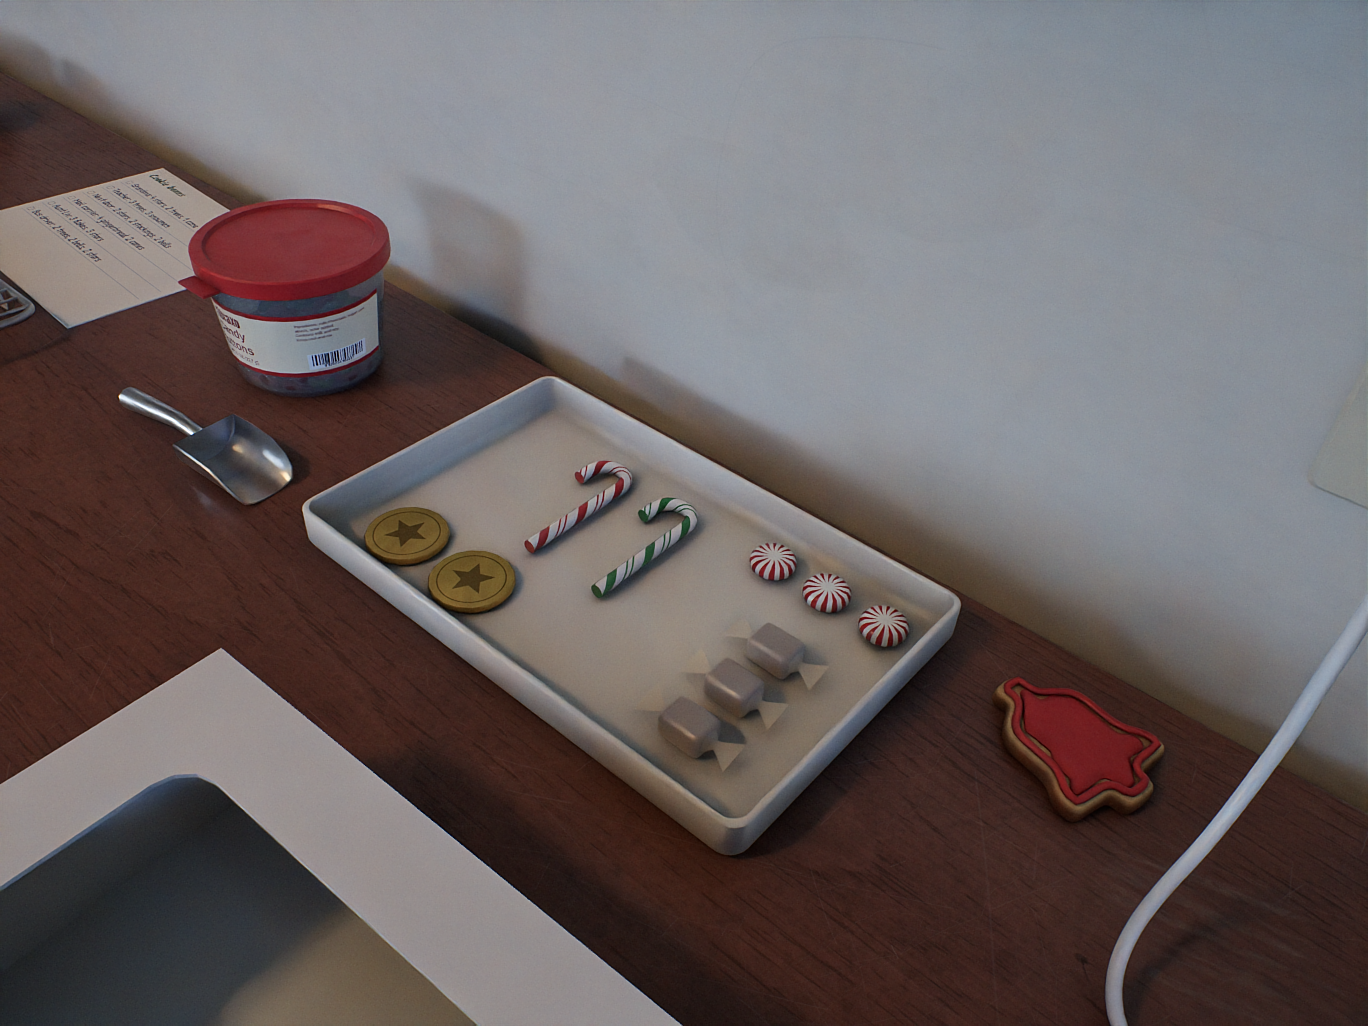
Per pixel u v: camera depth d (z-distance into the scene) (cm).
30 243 67.6
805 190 45.8
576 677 42.3
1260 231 35.0
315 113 67.0
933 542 50.2
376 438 54.0
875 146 42.7
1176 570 42.6
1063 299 40.5
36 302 62.4
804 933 34.9
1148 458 41.2
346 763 30.9
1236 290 36.3
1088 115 36.8
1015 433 44.5
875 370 47.8
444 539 47.4
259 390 56.7
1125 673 46.5
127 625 43.6
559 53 51.4
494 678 41.7
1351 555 37.9
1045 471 44.4
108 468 51.2
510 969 26.5
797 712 41.5
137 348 59.2
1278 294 35.5
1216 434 39.0
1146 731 40.7
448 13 55.1
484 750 39.8
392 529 47.8
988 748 41.0
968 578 49.8
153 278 65.0
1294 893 36.9
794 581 47.1
